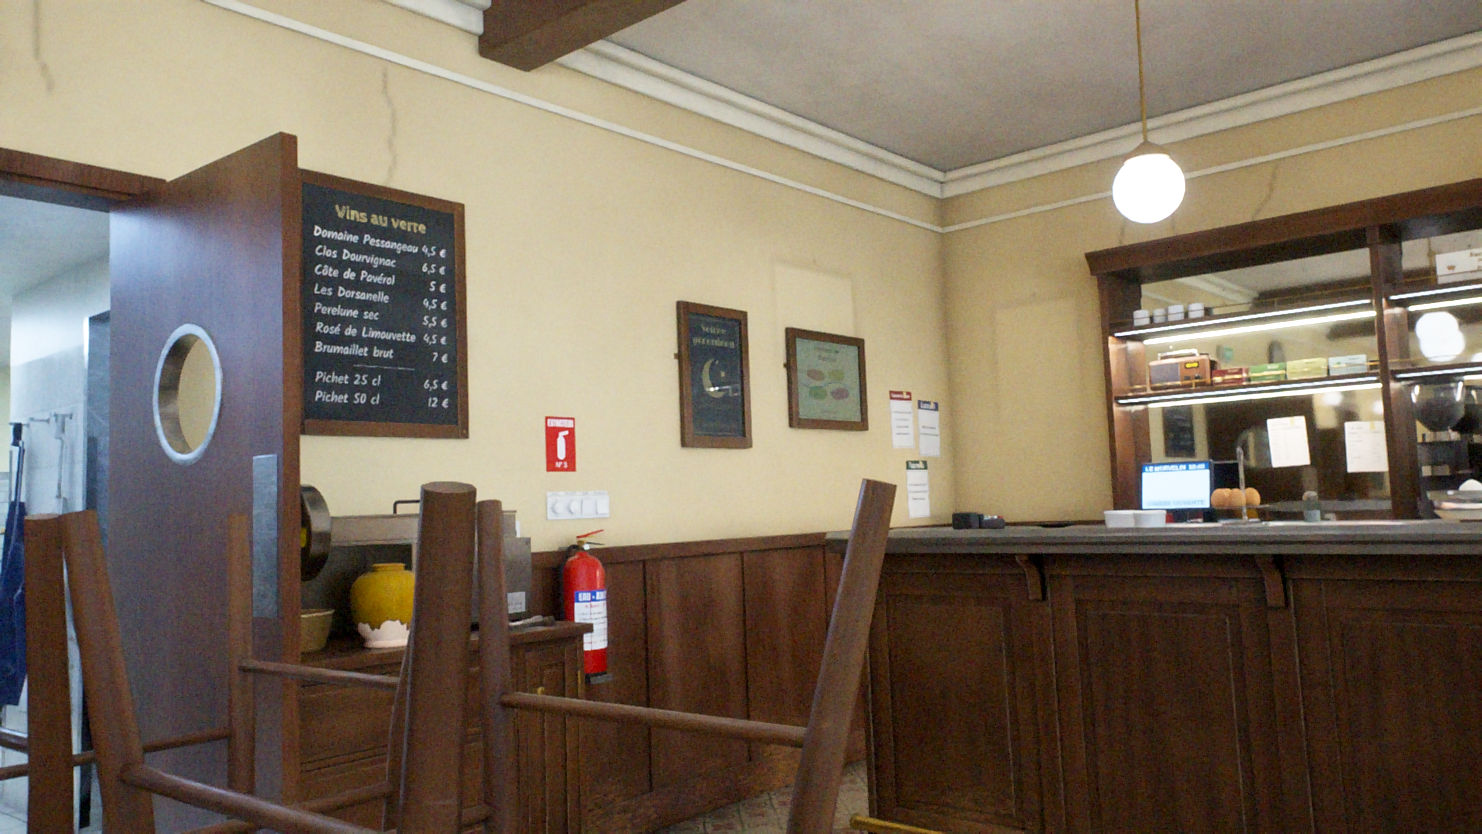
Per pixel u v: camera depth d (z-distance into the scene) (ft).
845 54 14.753
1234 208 17.095
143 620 9.162
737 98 15.851
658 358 14.599
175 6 10.280
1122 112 17.452
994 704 10.966
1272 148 16.780
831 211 17.860
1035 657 10.650
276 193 8.125
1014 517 19.270
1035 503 19.025
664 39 14.071
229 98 10.575
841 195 18.111
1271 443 16.515
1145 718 10.000
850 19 13.704
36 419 16.191
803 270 17.162
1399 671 8.745
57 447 16.053
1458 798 8.477
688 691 14.503
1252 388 16.104
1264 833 9.325
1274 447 16.486
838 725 2.388
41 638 2.644
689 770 14.398
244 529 4.360
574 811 11.000
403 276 11.749
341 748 9.236
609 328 13.983
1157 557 9.917
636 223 14.502
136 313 9.489
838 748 2.393
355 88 11.581
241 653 4.194
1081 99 16.801
